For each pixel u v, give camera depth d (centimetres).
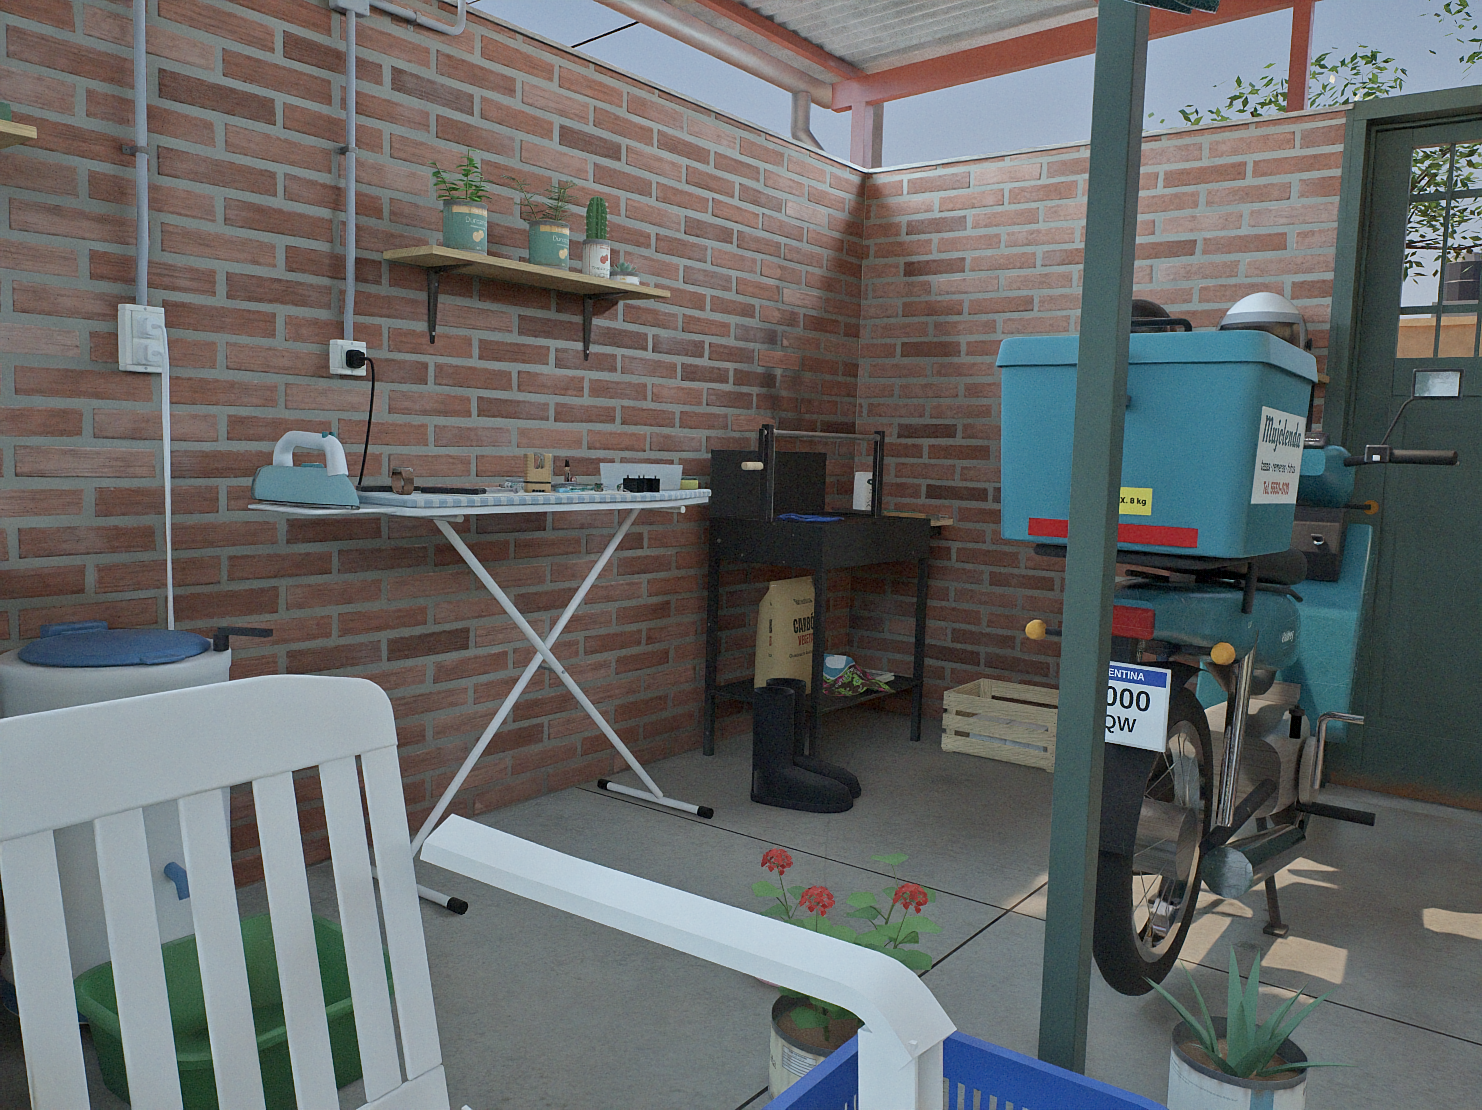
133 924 75.9
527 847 93.7
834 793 310.3
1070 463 177.7
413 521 274.7
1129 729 180.9
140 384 221.3
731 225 363.3
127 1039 74.5
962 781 344.4
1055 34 384.1
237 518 239.3
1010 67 394.2
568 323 310.1
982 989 211.2
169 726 79.5
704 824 297.9
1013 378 182.2
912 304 415.7
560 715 319.7
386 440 266.7
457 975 210.1
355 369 256.0
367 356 261.1
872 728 406.3
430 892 242.0
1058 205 381.4
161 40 219.2
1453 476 328.5
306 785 257.0
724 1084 177.1
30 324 205.2
